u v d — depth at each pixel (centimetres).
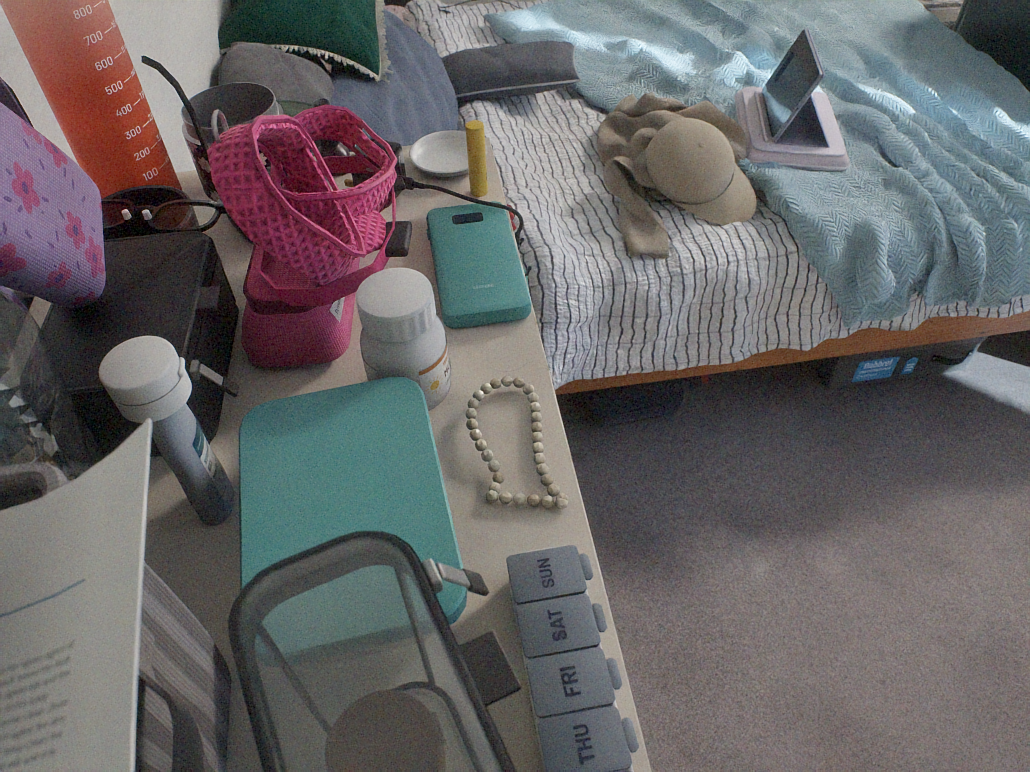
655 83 194.0
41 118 70.6
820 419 192.6
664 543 170.1
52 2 52.6
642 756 36.8
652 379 175.1
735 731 142.7
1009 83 198.6
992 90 195.9
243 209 44.0
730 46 213.5
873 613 157.6
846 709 144.7
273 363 53.5
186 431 40.8
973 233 155.4
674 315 159.9
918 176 164.9
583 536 45.1
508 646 40.7
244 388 53.6
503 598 42.5
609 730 35.5
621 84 196.3
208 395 49.8
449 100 175.4
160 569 44.2
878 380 199.1
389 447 43.6
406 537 39.6
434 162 71.5
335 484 41.9
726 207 160.2
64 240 43.6
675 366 167.0
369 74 151.3
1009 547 166.8
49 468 25.5
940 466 182.0
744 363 176.1
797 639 154.4
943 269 160.5
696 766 138.8
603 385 173.9
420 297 46.2
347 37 147.7
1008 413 192.3
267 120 46.2
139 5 101.3
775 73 182.1
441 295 57.4
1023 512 172.7
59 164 44.1
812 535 170.4
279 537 39.8
